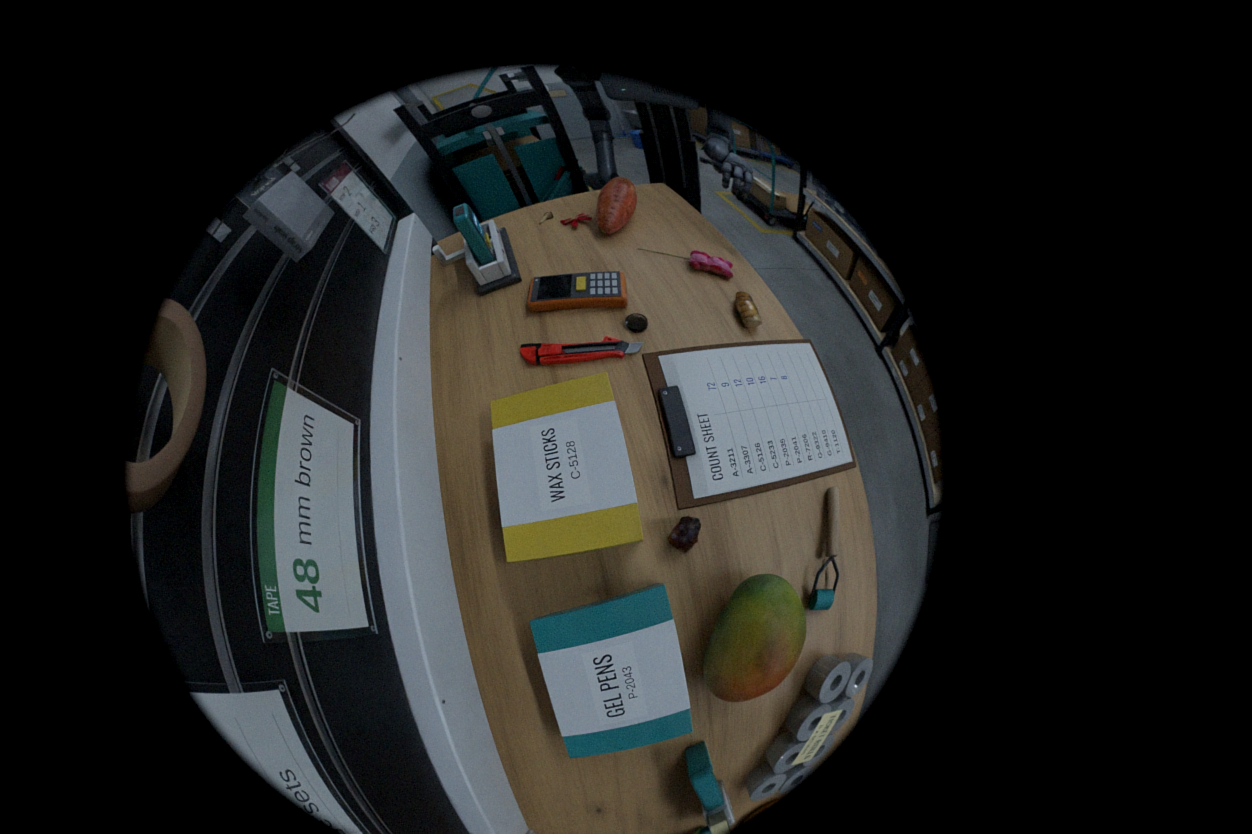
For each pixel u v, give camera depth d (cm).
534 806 33.0
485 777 27.3
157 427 9.1
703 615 36.5
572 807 31.5
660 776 30.1
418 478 39.5
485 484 49.4
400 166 65.5
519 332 54.6
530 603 43.4
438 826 17.4
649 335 47.8
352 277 36.2
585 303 50.5
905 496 80.4
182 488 11.5
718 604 36.3
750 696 23.5
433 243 66.5
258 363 20.5
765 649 23.8
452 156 103.4
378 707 23.0
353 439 33.2
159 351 6.4
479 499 49.1
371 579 30.1
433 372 57.8
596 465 37.7
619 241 54.6
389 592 32.3
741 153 170.5
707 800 19.3
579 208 60.8
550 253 58.2
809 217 96.7
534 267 58.1
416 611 31.3
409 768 21.2
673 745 31.7
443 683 30.2
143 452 8.0
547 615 37.1
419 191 79.8
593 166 202.2
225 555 14.5
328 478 28.1
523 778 35.6
